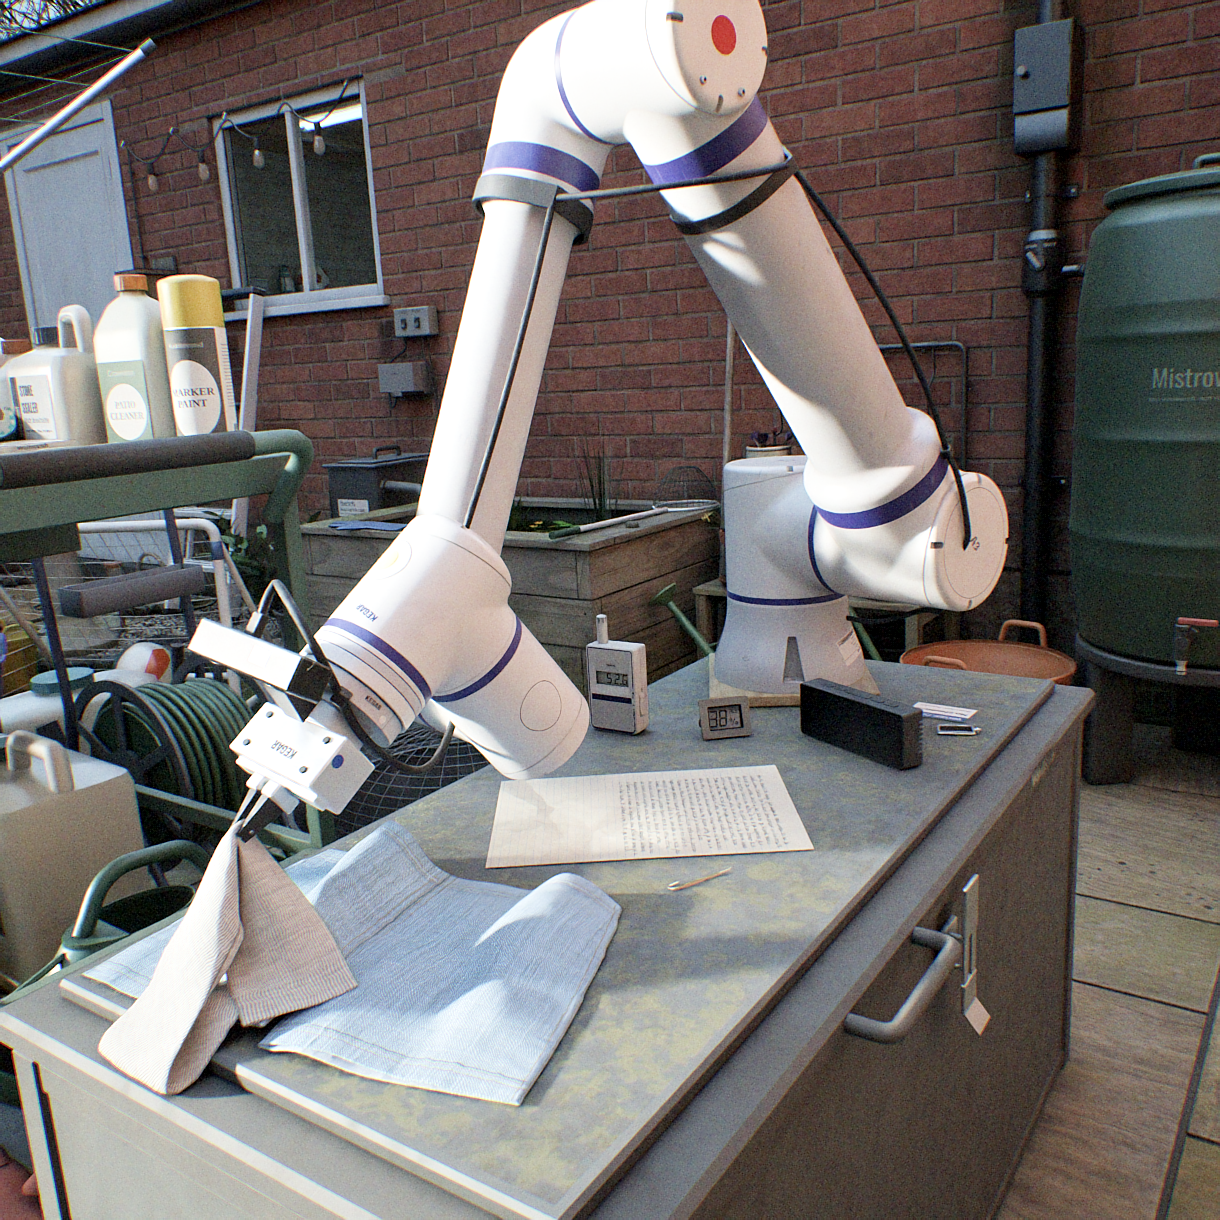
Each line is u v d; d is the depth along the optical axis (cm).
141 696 187.9
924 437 118.5
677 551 321.5
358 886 90.1
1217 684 225.8
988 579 127.6
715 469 347.4
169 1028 74.3
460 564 85.4
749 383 334.7
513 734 91.6
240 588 341.1
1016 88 264.0
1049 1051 147.4
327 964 79.3
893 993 91.6
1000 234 286.0
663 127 95.0
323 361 436.4
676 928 87.0
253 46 422.1
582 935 83.5
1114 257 225.0
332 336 430.6
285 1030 74.7
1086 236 274.8
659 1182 62.5
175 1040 73.3
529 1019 74.3
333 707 81.2
